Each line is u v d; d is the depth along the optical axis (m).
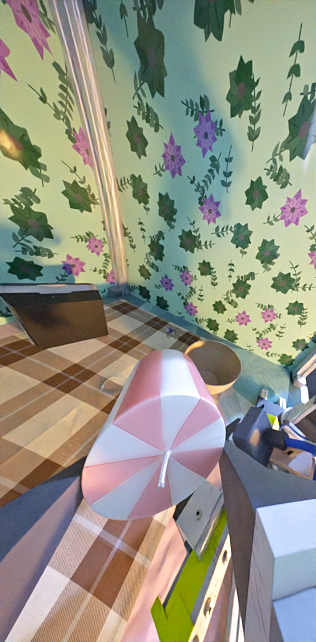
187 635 0.120
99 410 0.399
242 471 0.080
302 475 0.398
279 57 0.351
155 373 0.110
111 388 0.443
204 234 0.546
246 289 0.599
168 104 0.428
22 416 0.359
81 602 0.249
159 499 0.091
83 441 0.352
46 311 0.412
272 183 0.430
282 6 0.333
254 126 0.396
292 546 0.053
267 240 0.497
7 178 0.410
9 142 0.400
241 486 0.073
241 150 0.420
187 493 0.097
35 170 0.437
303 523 0.059
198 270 0.621
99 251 0.631
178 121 0.435
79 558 0.266
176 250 0.608
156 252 0.639
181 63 0.394
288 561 0.051
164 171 0.495
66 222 0.517
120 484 0.082
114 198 0.571
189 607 0.128
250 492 0.068
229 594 0.282
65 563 0.262
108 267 0.690
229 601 0.276
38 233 0.478
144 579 0.268
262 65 0.360
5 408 0.363
